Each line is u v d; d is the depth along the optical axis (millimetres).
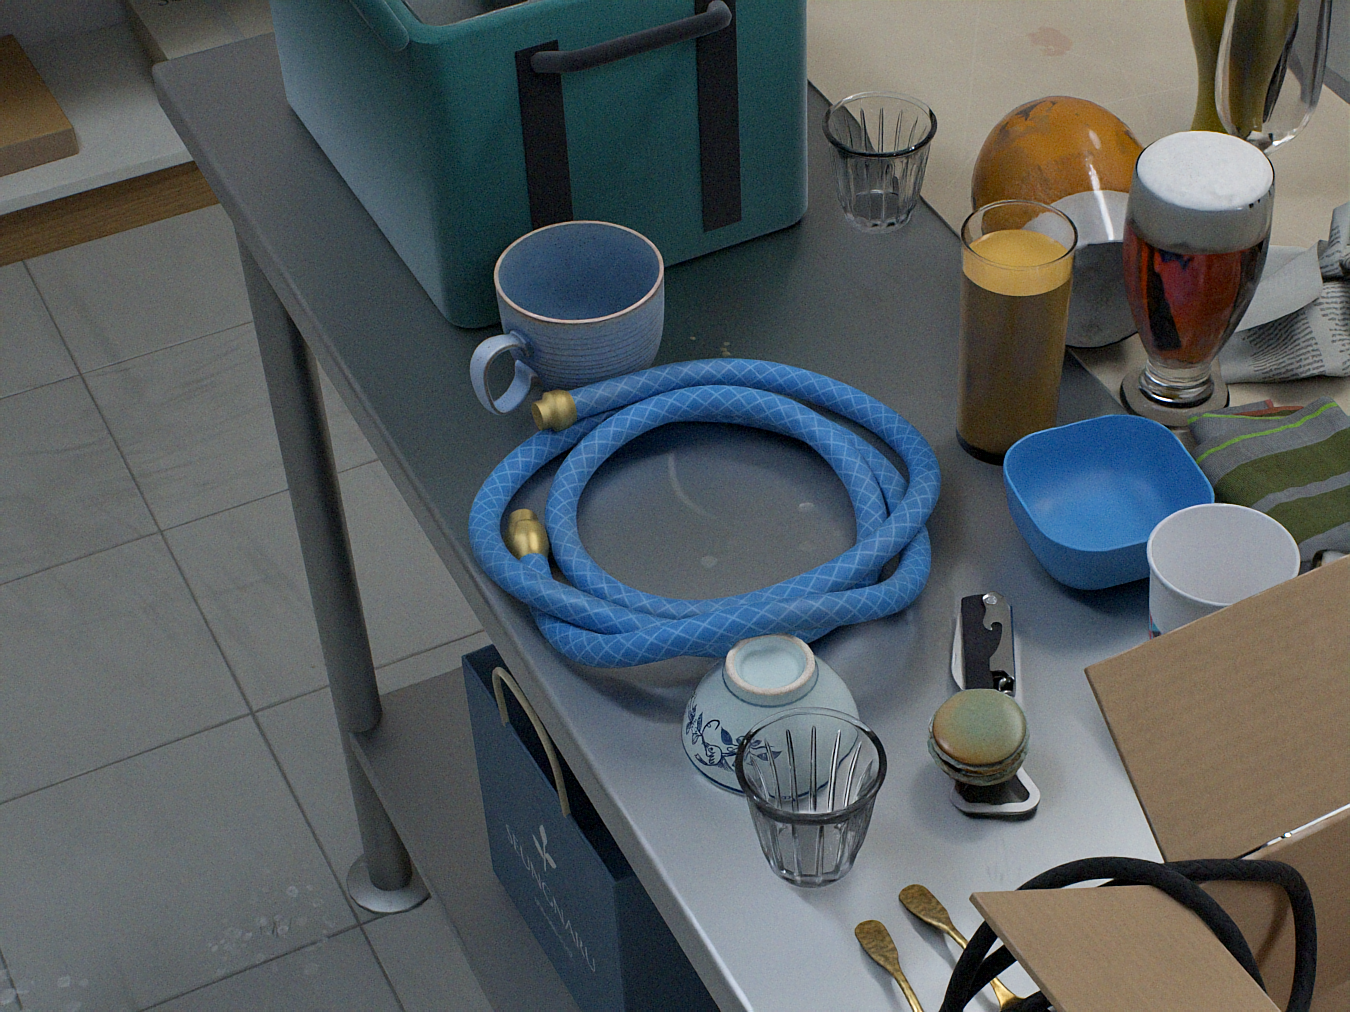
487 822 1941
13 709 2434
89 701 2440
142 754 2390
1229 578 1259
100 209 2955
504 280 1384
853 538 1329
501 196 1401
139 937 2233
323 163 1583
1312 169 1556
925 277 1489
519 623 1287
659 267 1374
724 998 1135
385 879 2244
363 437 2714
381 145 1449
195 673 2465
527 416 1404
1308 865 1020
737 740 1189
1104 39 1666
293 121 1618
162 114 2987
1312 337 1389
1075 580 1275
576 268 1422
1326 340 1390
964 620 1265
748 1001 1116
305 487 1898
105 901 2263
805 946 1137
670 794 1203
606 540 1331
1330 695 1016
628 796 1203
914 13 1693
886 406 1380
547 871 1817
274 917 2246
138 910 2255
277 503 2641
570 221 1405
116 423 2738
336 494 1918
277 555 2584
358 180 1528
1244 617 1009
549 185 1410
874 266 1498
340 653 2030
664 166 1444
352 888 2262
